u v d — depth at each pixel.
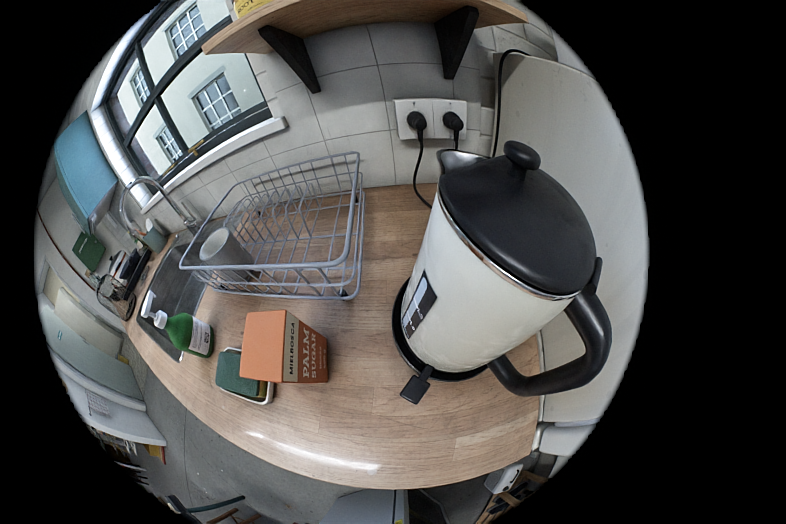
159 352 0.300
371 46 0.189
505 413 0.111
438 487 0.300
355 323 0.267
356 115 0.319
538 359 0.132
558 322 0.120
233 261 0.310
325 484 0.475
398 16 0.107
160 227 0.724
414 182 0.369
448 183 0.081
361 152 0.391
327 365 0.236
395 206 0.402
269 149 0.399
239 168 0.446
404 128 0.299
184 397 0.217
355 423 0.174
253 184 0.446
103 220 0.766
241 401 0.214
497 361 0.127
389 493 0.298
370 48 0.193
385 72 0.233
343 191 0.488
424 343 0.150
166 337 0.340
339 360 0.237
